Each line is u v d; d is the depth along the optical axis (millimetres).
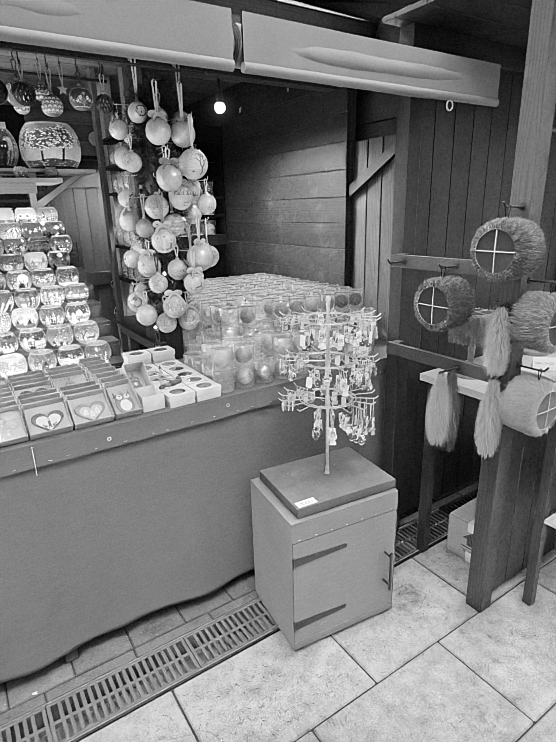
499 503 1892
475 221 2364
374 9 2427
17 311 2242
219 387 1899
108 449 1711
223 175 3663
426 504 2305
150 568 1934
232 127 3453
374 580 1954
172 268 2149
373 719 1620
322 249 2900
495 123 2275
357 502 1810
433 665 1803
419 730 1582
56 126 2717
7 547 1595
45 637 1741
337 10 2624
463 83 1780
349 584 1896
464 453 2794
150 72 2041
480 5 1702
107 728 1616
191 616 2053
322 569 1811
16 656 1700
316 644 1904
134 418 1731
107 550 1807
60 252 2597
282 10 2153
